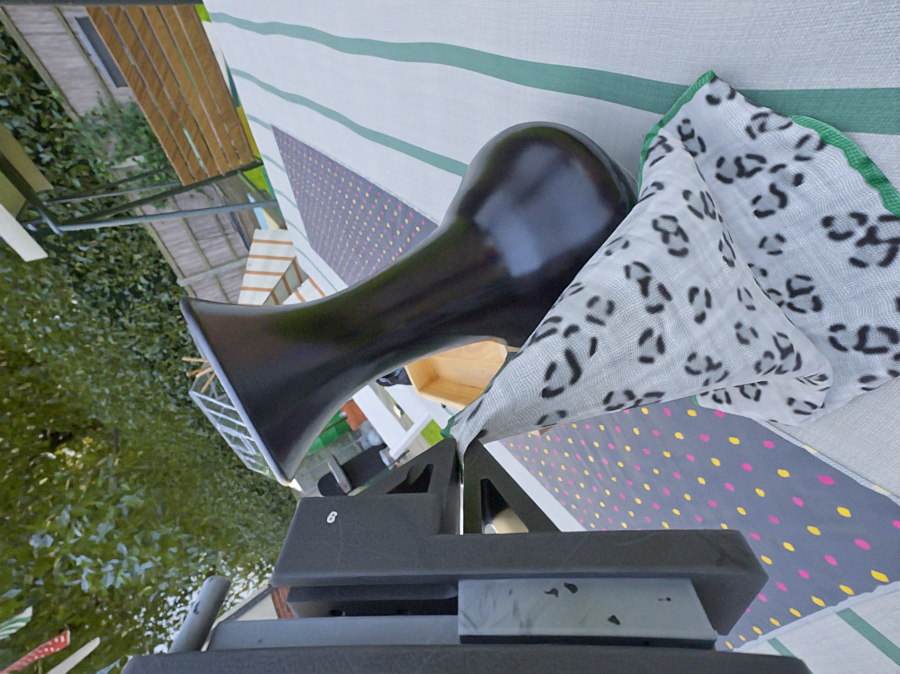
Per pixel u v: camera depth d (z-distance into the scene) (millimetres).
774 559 282
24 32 4675
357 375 181
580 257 195
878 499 214
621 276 144
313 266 1123
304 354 163
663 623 63
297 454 163
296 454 162
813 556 258
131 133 5466
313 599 78
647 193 168
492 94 303
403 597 76
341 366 173
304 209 924
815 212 180
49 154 5511
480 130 331
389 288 189
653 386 145
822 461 226
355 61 446
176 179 6090
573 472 452
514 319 213
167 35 2097
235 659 63
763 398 222
